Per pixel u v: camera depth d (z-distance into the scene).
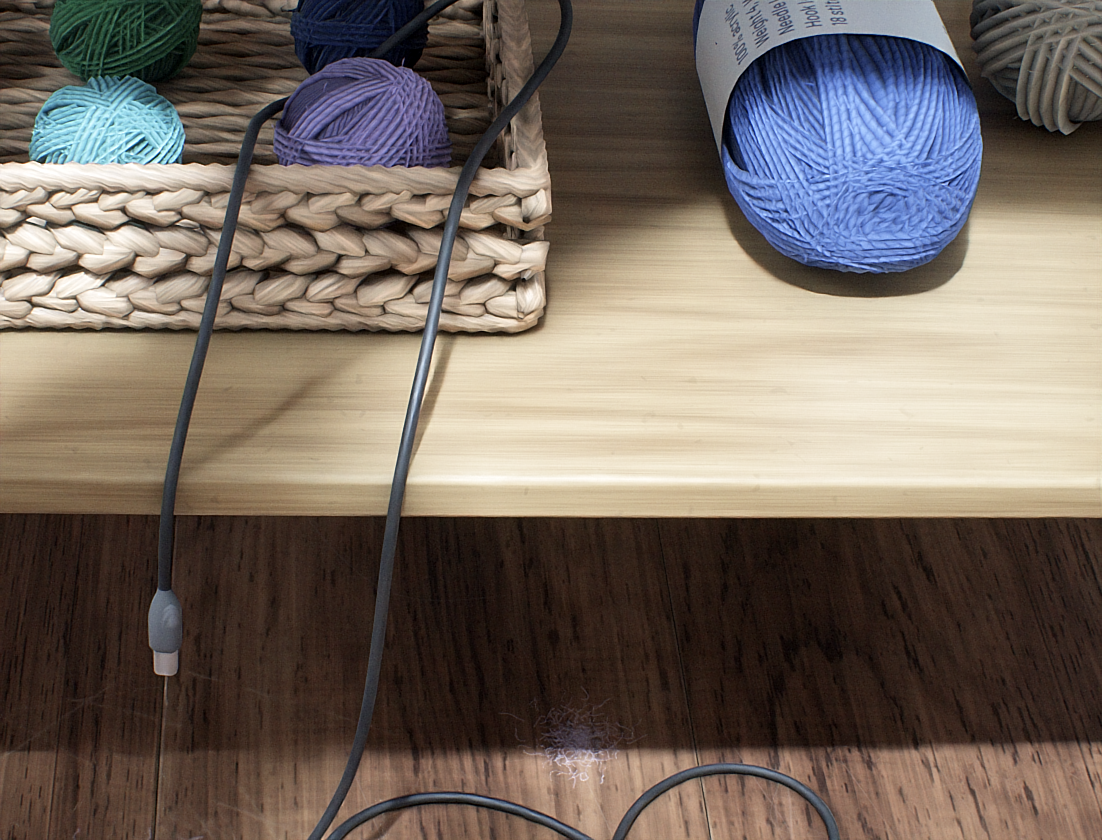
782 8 0.898
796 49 0.880
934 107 0.855
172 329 0.847
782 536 1.116
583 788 0.978
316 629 1.045
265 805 0.958
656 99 1.001
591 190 0.939
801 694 1.031
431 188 0.814
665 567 1.094
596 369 0.844
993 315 0.888
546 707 1.015
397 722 1.002
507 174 0.816
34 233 0.816
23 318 0.834
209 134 0.939
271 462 0.790
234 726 0.993
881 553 1.111
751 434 0.819
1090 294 0.904
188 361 0.832
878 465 0.810
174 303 0.835
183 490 0.784
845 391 0.843
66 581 1.059
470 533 1.104
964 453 0.818
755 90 0.872
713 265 0.902
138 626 1.038
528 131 0.839
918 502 0.809
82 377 0.821
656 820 0.966
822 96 0.853
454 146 0.940
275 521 1.102
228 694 1.008
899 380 0.850
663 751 0.998
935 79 0.865
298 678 1.019
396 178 0.811
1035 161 0.982
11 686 1.002
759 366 0.851
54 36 0.938
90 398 0.812
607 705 1.018
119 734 0.985
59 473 0.779
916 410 0.836
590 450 0.806
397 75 0.863
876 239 0.864
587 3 1.068
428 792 0.964
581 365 0.845
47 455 0.785
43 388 0.814
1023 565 1.110
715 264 0.903
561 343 0.855
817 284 0.896
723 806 0.974
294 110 0.864
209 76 0.979
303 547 1.088
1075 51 0.953
